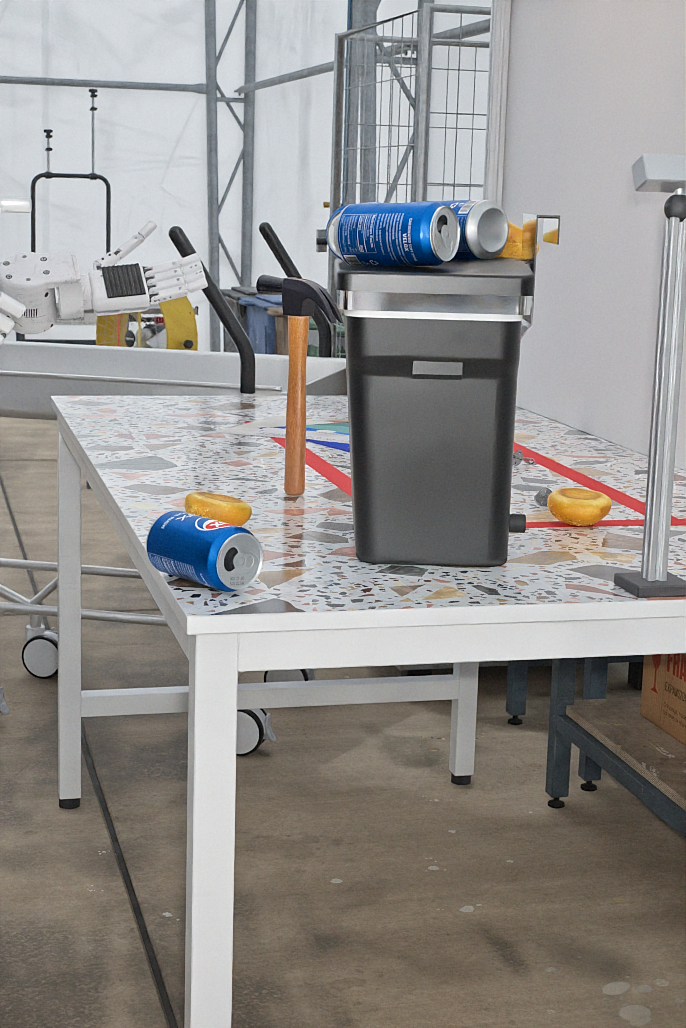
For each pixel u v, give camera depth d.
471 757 3.325
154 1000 2.414
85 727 3.616
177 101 10.405
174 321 8.387
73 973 2.489
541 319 2.953
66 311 2.444
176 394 3.275
